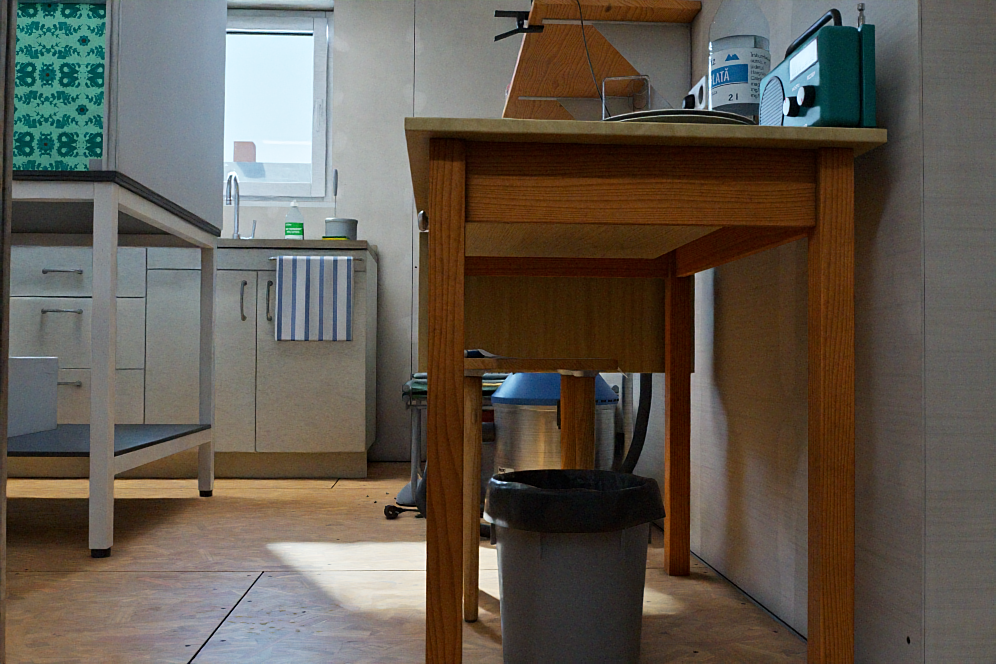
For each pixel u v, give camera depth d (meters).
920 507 1.132
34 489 3.111
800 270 1.519
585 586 1.263
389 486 3.266
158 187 2.372
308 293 3.366
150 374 3.385
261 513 2.682
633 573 1.298
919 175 1.141
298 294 3.366
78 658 1.377
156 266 3.395
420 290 1.996
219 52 2.988
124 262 3.388
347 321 3.375
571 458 1.798
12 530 2.378
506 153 1.172
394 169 4.046
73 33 3.049
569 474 1.483
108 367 2.077
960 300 1.139
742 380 1.807
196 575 1.914
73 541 2.248
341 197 4.028
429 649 1.136
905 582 1.166
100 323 2.078
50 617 1.591
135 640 1.469
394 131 4.050
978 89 1.148
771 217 1.192
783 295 1.594
